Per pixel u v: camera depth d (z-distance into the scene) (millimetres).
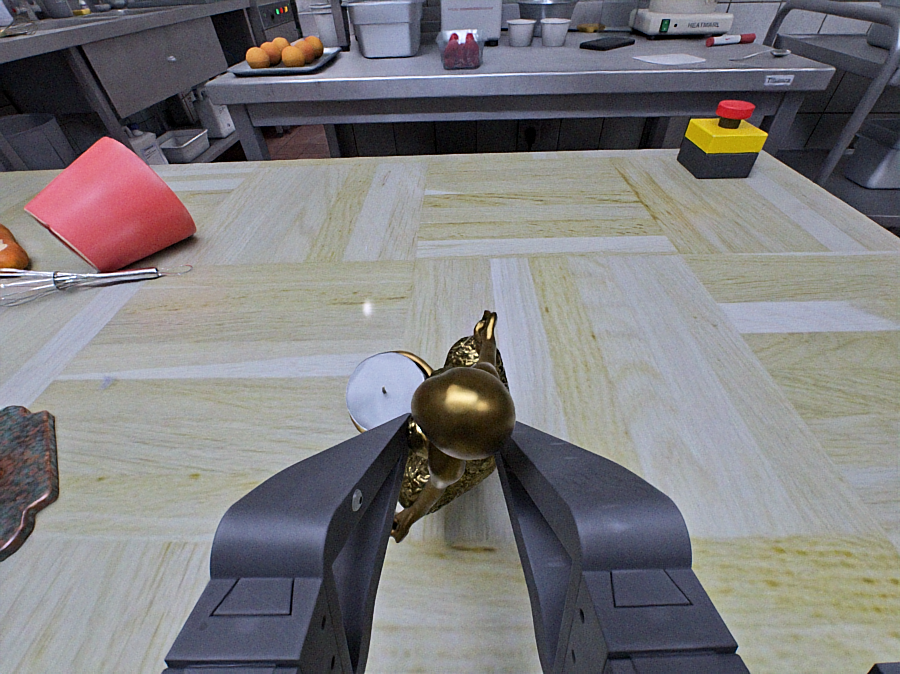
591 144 1419
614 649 55
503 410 77
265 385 280
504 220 443
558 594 92
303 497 74
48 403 274
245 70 768
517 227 430
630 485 76
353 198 496
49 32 1399
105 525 212
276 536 66
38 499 216
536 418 253
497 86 749
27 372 296
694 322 313
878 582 181
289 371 289
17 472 228
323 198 499
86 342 319
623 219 436
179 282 376
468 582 188
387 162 581
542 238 412
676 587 63
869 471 220
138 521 213
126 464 238
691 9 920
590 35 1047
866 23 1144
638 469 226
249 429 254
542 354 293
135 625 179
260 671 53
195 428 256
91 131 2241
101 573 195
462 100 795
